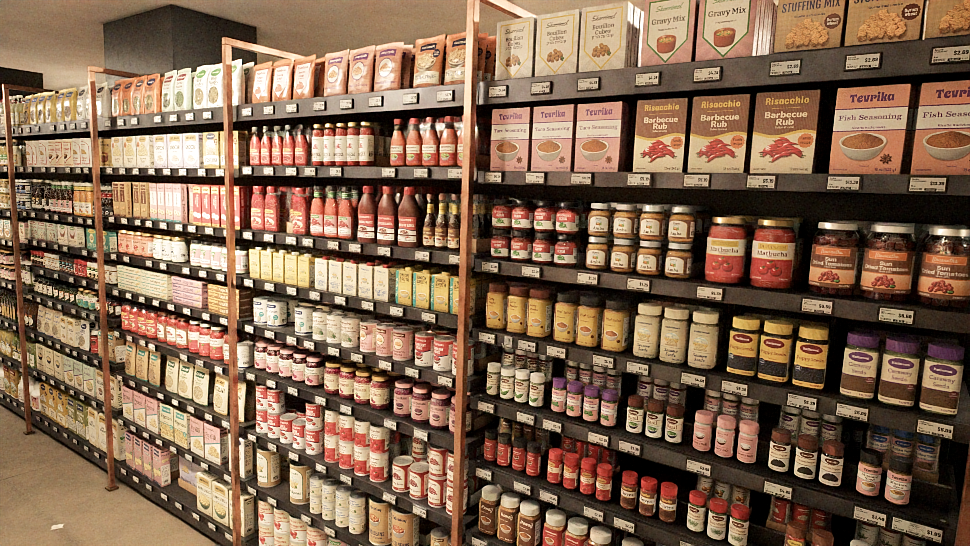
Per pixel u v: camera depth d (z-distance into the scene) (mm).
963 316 1242
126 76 3436
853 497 1397
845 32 1400
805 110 1389
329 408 2510
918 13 1257
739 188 1468
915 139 1276
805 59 1360
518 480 1926
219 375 3002
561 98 1720
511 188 2341
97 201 3382
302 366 2584
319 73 2433
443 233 2056
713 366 1580
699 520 1633
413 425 2186
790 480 1472
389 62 2137
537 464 1926
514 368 1965
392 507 2334
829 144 1711
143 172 3164
